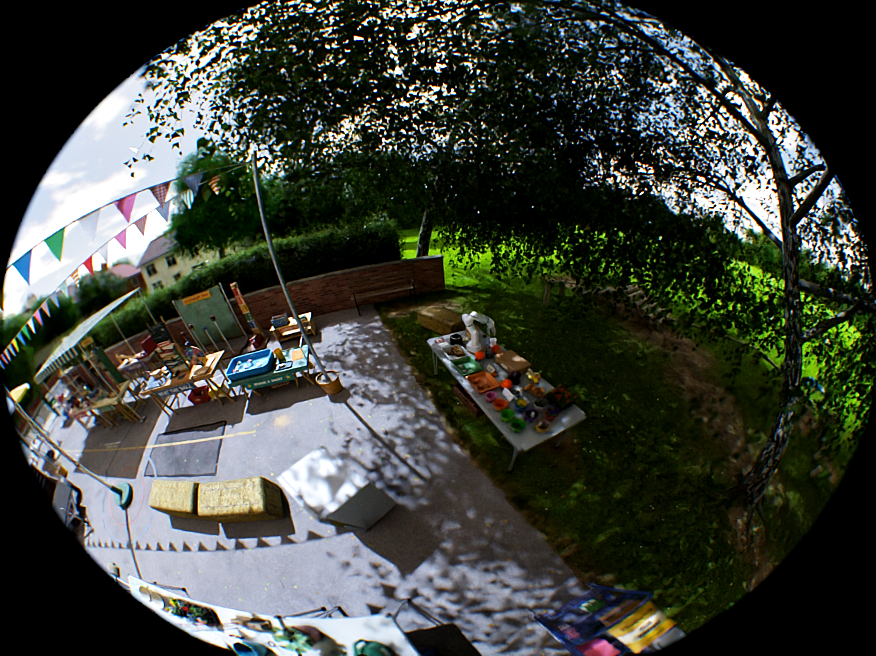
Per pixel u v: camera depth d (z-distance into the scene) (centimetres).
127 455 123.5
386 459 208.7
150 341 293.7
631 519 111.0
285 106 61.3
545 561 98.1
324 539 122.3
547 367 322.0
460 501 164.2
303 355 309.6
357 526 121.7
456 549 120.4
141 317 329.9
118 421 173.3
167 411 234.4
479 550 117.9
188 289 376.4
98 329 242.3
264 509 119.0
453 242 312.7
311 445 220.6
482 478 184.5
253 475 173.0
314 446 219.7
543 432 156.8
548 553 104.8
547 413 165.8
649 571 52.0
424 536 133.2
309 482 112.4
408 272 547.7
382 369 342.8
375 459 208.5
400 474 192.7
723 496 79.5
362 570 98.2
